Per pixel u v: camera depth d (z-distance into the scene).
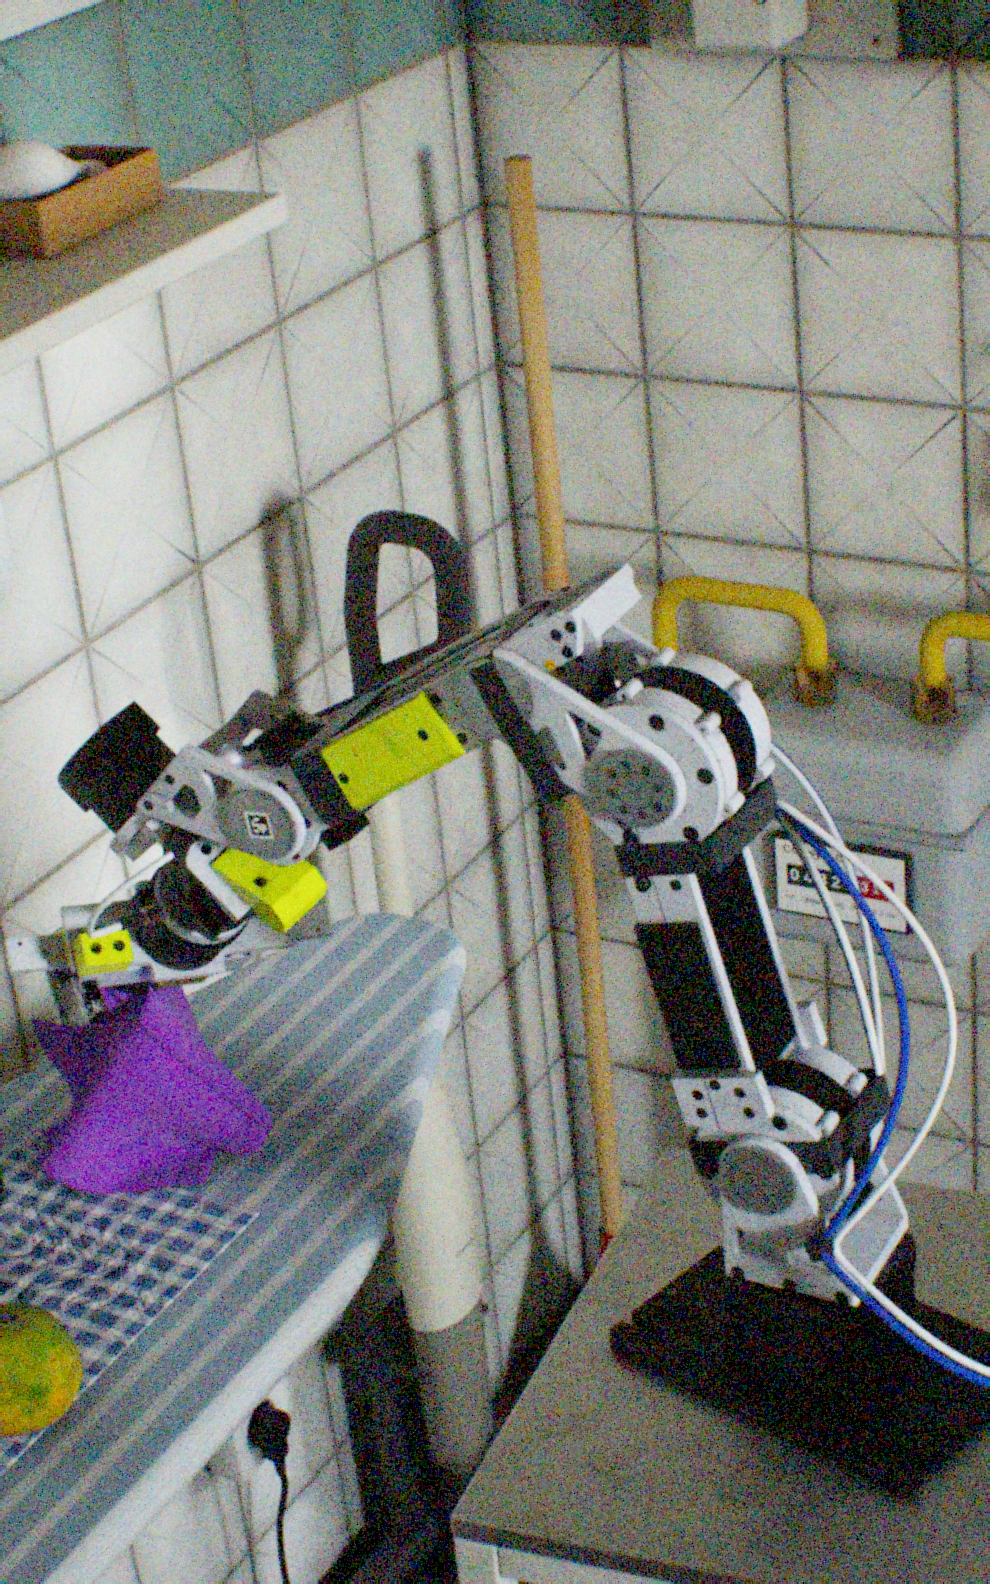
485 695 1.380
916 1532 1.400
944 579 2.424
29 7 1.899
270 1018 1.939
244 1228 1.720
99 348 2.033
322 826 1.488
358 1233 1.709
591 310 2.479
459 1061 2.699
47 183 1.712
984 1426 1.466
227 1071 1.767
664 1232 1.648
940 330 2.317
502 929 2.736
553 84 2.394
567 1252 2.985
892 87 2.239
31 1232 1.735
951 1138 2.698
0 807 2.014
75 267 1.679
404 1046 1.891
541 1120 2.879
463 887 2.652
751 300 2.394
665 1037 2.821
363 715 1.495
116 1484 1.519
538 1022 2.836
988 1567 1.371
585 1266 3.029
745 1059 1.418
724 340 2.425
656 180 2.387
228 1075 1.764
